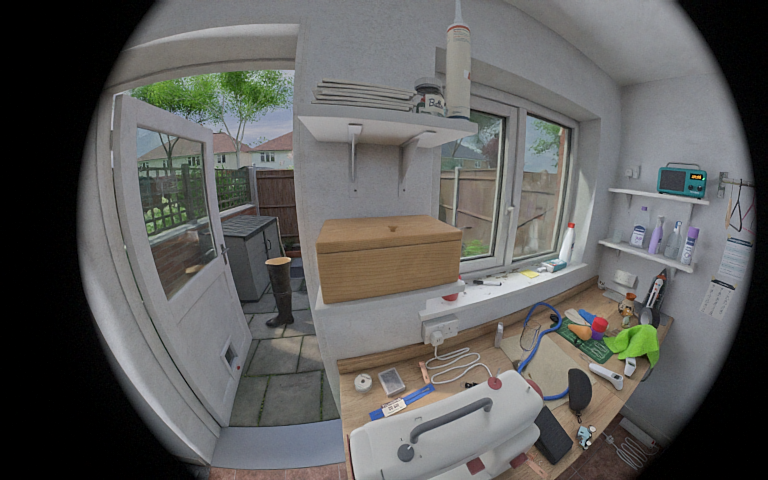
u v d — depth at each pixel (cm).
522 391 32.1
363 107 28.3
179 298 74.2
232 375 104.9
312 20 38.7
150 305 53.4
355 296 35.6
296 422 94.9
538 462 31.3
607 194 104.0
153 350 49.1
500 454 25.8
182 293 77.6
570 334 77.1
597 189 97.5
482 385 34.8
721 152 45.6
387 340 67.2
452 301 74.8
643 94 80.3
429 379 60.9
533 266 105.5
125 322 38.8
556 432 35.7
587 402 41.6
